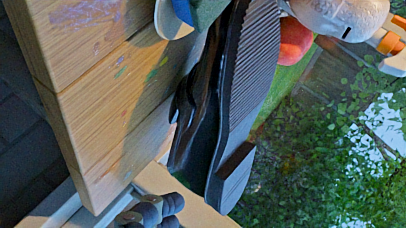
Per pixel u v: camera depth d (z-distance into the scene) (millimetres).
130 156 535
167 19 340
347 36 529
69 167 459
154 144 591
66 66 289
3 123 687
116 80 365
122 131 455
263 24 406
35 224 580
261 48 419
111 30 306
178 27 362
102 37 303
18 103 709
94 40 297
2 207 620
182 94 467
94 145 416
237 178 533
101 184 511
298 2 534
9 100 710
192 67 466
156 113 512
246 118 467
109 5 285
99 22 288
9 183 639
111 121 413
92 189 495
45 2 232
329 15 513
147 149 578
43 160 664
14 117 695
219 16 384
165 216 211
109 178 521
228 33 378
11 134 680
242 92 419
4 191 632
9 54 606
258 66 426
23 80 586
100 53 315
